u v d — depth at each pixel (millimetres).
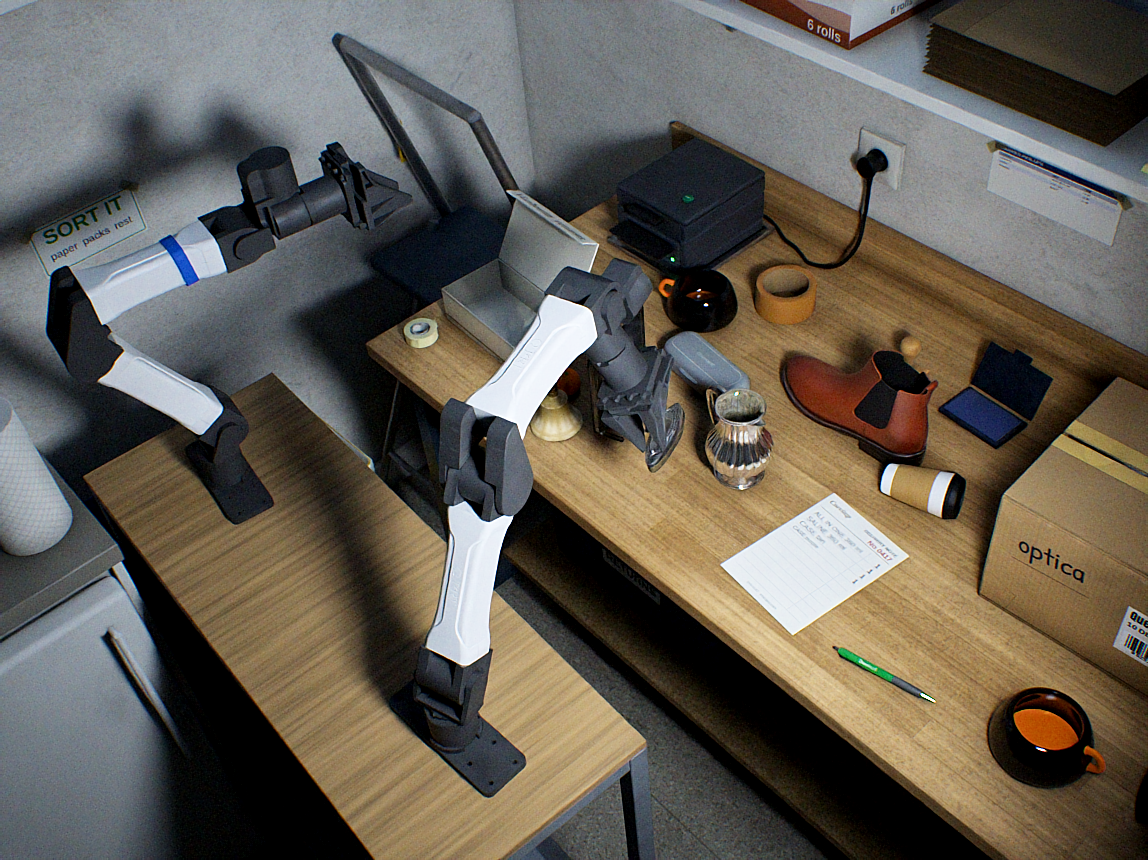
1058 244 1826
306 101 2337
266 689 1653
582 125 2601
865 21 1609
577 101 2568
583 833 2379
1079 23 1481
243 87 2231
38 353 2222
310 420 2011
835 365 1959
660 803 2410
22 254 2107
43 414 2293
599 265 2184
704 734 2508
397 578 1768
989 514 1725
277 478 1925
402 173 2586
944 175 1922
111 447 2435
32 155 2032
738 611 1643
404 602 1737
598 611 2472
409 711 1600
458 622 1456
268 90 2269
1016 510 1485
